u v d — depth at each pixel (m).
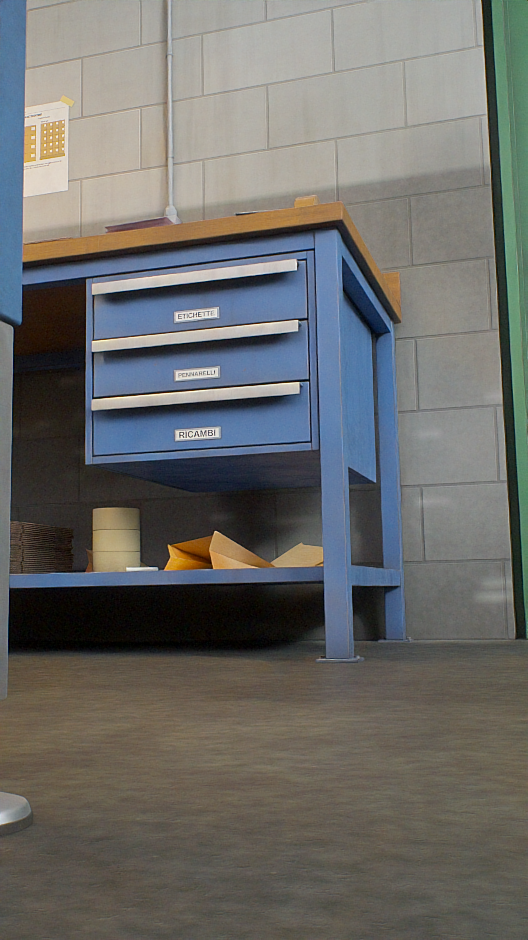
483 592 2.392
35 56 2.991
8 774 0.698
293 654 1.977
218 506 2.627
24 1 0.618
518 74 2.618
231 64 2.785
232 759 0.743
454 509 2.439
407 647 2.141
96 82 2.913
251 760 0.737
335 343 1.809
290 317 1.851
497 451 2.425
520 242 2.530
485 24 2.707
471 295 2.494
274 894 0.409
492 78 2.682
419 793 0.606
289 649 2.152
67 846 0.494
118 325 1.959
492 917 0.375
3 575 0.562
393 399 2.436
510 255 2.479
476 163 2.534
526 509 2.389
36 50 2.993
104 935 0.363
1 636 0.557
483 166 2.527
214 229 1.888
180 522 2.654
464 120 2.558
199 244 1.921
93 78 2.918
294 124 2.702
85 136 2.901
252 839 0.501
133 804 0.590
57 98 2.947
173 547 2.037
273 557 2.563
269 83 2.741
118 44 2.907
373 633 2.460
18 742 0.851
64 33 2.970
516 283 2.466
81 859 0.469
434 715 0.979
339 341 1.807
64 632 2.717
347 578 1.752
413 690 1.225
